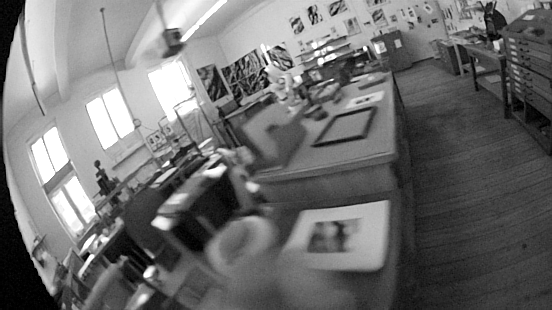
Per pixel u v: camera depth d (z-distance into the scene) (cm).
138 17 251.8
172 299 42.2
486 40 192.8
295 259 5.2
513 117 179.1
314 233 72.6
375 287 45.2
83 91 228.1
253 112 499.9
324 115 150.1
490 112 210.9
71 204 148.6
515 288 54.0
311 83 706.6
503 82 168.5
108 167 277.0
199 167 270.2
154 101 442.4
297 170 96.4
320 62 668.2
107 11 157.4
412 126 270.0
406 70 555.2
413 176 185.1
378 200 78.2
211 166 253.0
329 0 569.2
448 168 171.4
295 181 101.4
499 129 177.3
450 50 346.8
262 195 118.8
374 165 85.1
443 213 132.7
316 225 76.4
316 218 80.1
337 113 149.5
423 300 80.9
